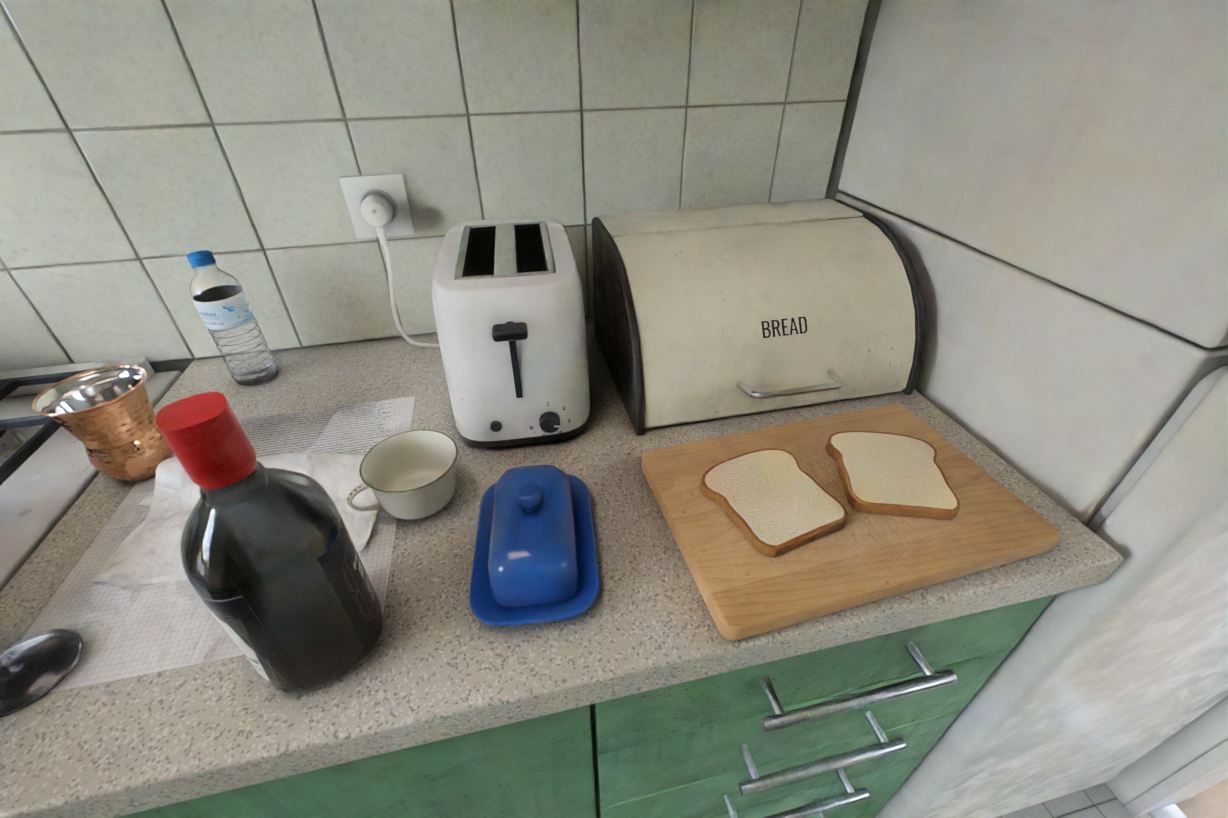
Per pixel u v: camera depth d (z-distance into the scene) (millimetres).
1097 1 459
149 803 353
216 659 406
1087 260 494
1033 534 473
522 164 725
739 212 730
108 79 583
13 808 329
